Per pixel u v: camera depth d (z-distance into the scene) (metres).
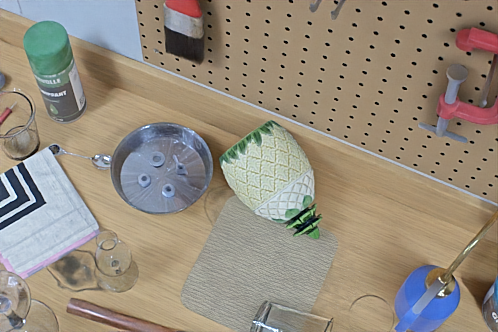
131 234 1.085
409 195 1.088
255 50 0.939
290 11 0.845
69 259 1.063
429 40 0.785
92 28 1.108
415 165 1.001
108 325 1.009
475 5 0.712
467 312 1.044
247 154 1.019
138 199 1.097
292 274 1.058
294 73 0.945
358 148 1.072
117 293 1.043
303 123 1.035
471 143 0.904
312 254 1.073
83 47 1.137
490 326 1.021
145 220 1.095
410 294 0.976
